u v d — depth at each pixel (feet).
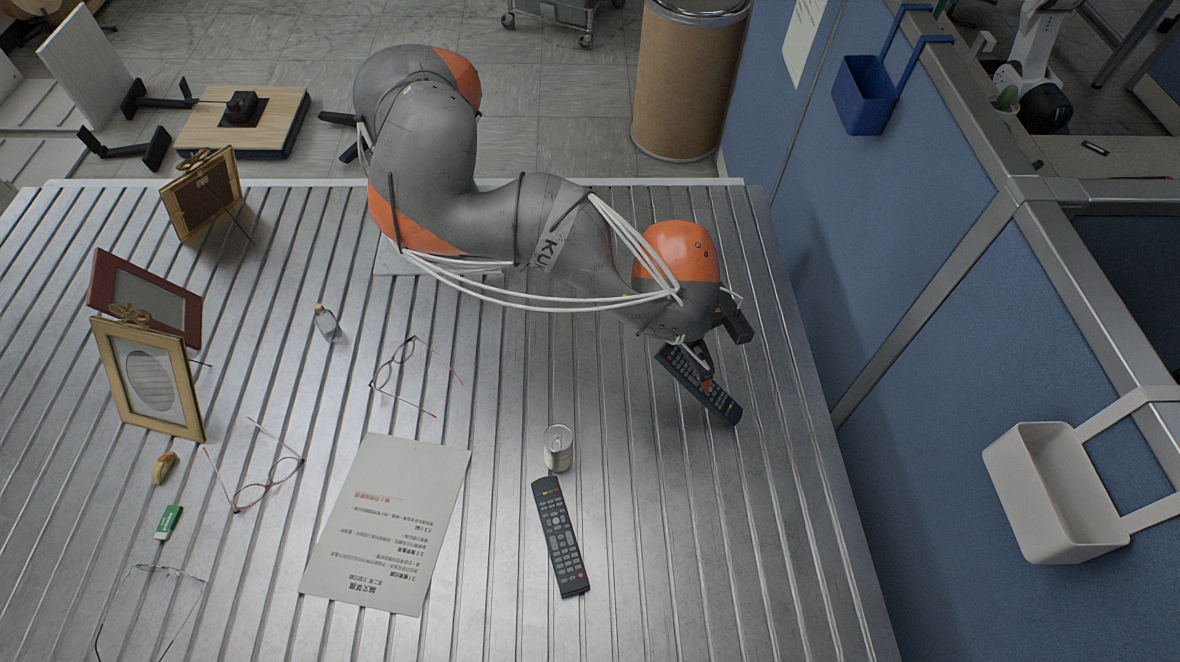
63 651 3.098
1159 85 9.807
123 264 3.926
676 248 2.780
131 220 4.832
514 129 9.339
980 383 3.197
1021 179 2.962
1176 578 2.168
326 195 5.057
